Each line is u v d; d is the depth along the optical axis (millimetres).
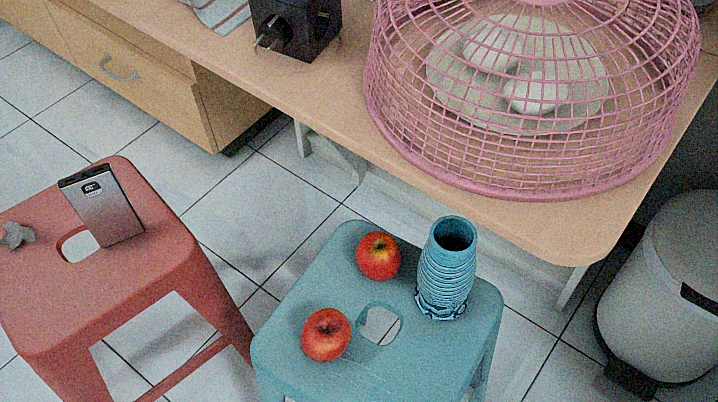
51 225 899
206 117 1400
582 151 597
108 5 769
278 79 673
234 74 680
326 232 1418
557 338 1244
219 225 1437
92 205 798
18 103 1710
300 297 815
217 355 1235
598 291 1310
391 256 788
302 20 637
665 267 961
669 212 998
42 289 832
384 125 612
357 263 814
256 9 661
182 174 1538
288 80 672
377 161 606
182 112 1434
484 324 785
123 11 757
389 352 766
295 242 1402
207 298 945
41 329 795
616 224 543
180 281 873
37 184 1526
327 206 1466
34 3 1577
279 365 756
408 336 779
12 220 905
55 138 1624
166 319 1287
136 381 1205
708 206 989
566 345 1235
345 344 728
